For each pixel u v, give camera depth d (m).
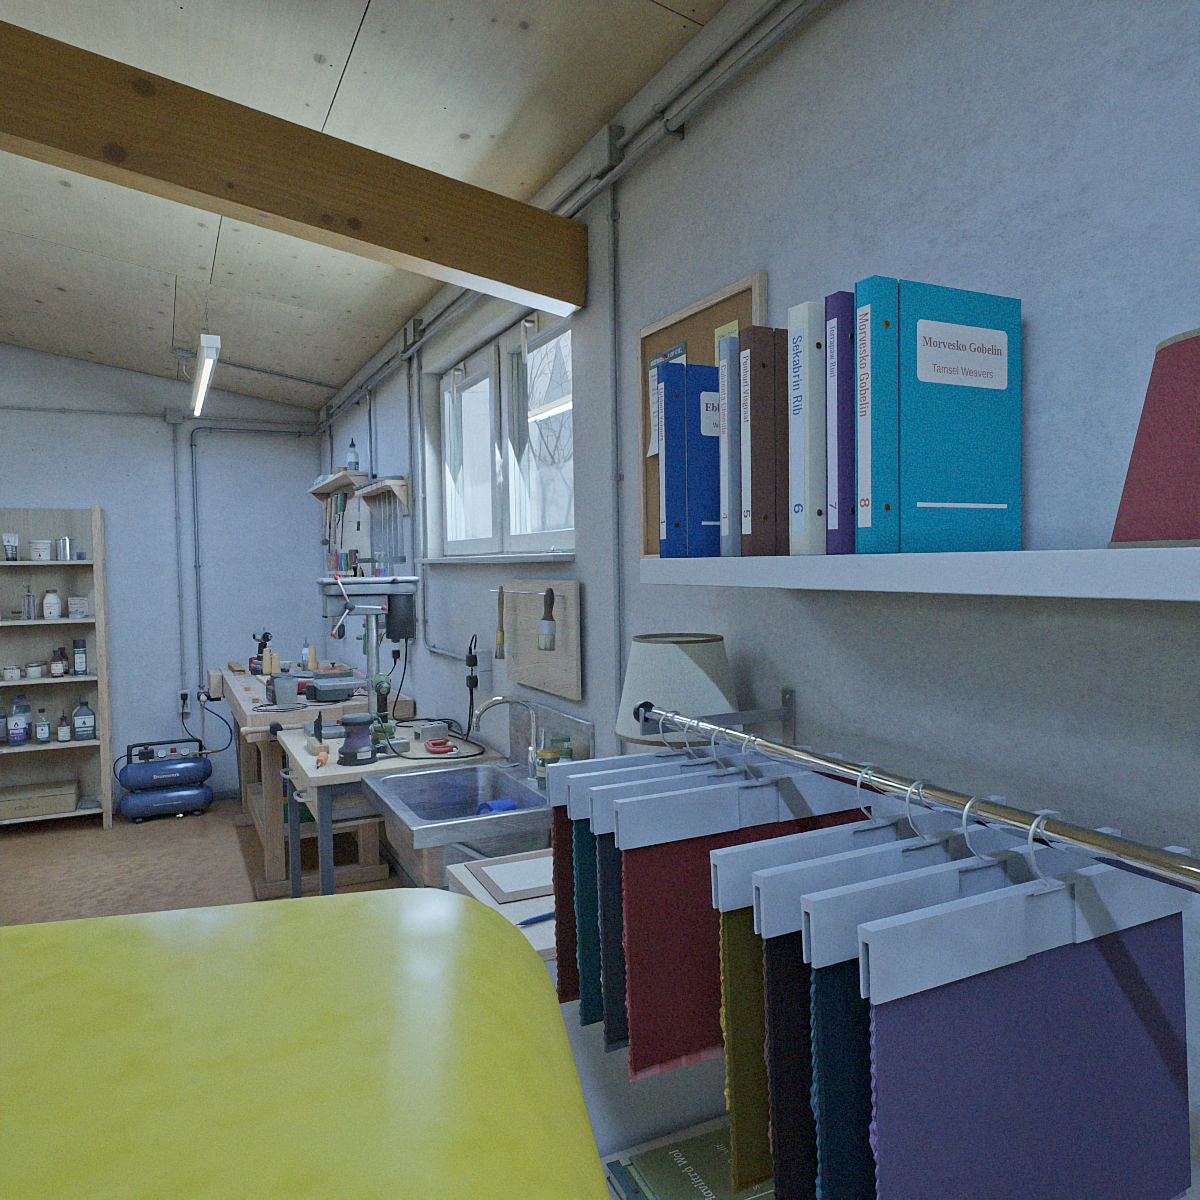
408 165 1.962
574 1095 0.288
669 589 1.866
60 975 0.309
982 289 1.139
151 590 5.377
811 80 1.418
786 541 1.191
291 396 5.444
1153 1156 0.835
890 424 0.975
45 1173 0.207
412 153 2.301
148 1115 0.227
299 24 1.832
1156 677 0.955
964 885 0.826
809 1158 0.832
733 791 1.129
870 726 1.346
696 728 1.255
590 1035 1.425
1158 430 0.723
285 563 5.711
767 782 1.152
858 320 0.982
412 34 1.818
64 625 5.177
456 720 3.267
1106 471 0.998
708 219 1.692
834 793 1.201
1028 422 1.085
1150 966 0.837
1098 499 1.008
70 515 5.174
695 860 1.108
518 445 2.859
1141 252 0.955
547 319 2.530
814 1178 0.834
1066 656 1.050
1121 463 0.982
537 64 1.864
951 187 1.178
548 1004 0.341
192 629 5.482
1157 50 0.933
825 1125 0.751
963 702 1.187
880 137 1.289
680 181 1.776
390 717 3.734
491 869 1.731
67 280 3.726
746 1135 0.883
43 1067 0.251
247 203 1.820
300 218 1.866
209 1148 0.214
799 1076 0.828
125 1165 0.208
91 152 1.696
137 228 3.053
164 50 1.985
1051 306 1.053
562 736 2.365
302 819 4.217
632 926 1.068
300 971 0.306
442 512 3.561
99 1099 0.235
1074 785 1.046
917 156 1.228
